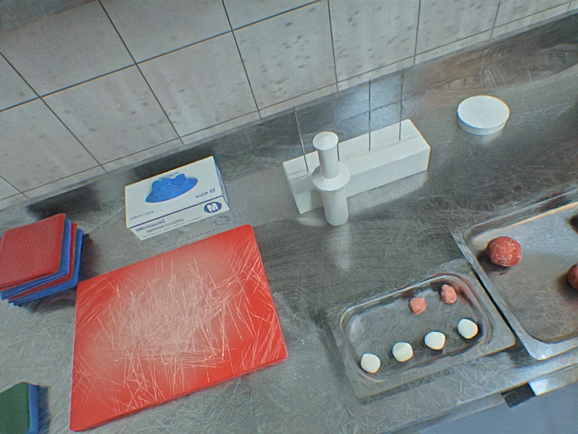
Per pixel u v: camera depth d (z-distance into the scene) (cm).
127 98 79.6
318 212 83.6
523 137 84.3
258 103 89.5
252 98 88.0
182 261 80.8
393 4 79.7
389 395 61.2
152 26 70.1
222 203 86.3
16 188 89.3
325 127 97.8
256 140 95.2
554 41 97.0
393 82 92.9
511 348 61.7
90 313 77.9
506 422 130.6
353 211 82.0
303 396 63.6
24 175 87.2
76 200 94.2
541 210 73.1
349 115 97.3
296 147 95.8
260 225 84.6
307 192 78.9
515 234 72.1
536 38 94.6
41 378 74.2
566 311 63.0
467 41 92.3
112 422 67.1
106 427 66.8
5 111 74.7
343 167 70.4
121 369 70.1
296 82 88.0
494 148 84.2
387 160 79.0
